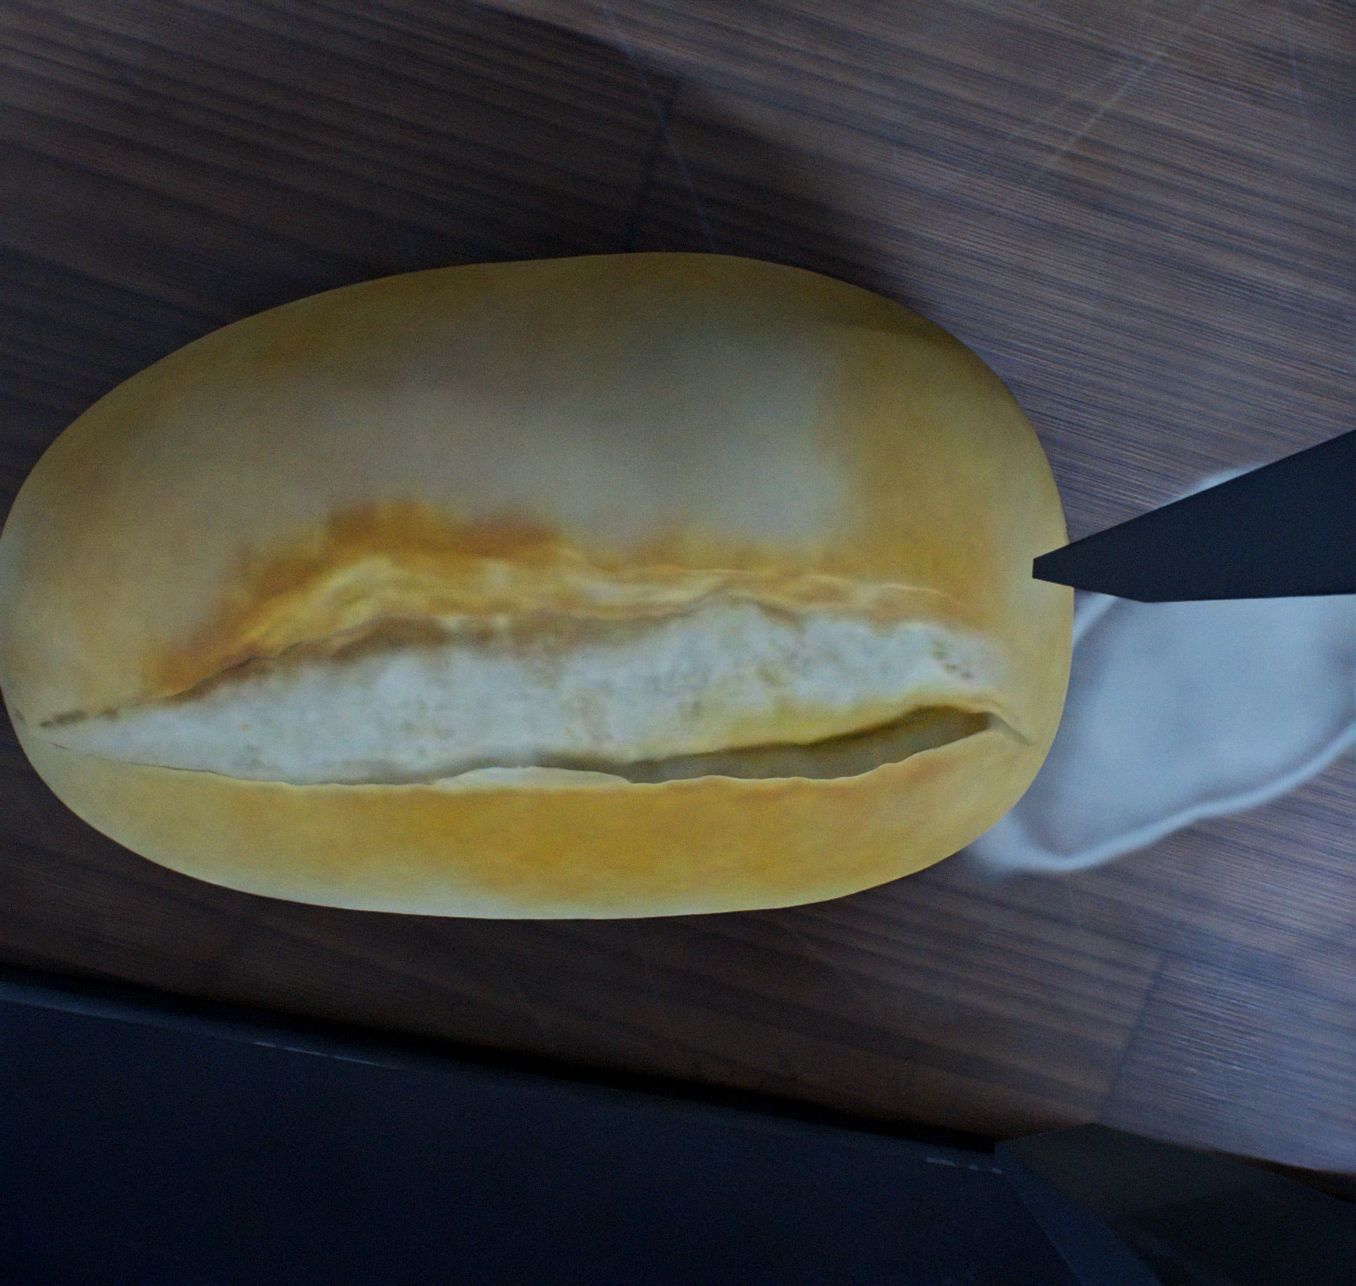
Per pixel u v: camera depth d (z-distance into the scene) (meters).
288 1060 0.282
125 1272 0.290
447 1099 0.283
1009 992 0.289
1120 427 0.268
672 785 0.221
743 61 0.256
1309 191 0.261
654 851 0.229
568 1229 0.289
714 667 0.215
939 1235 0.289
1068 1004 0.289
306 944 0.286
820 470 0.216
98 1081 0.282
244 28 0.255
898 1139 0.287
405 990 0.288
